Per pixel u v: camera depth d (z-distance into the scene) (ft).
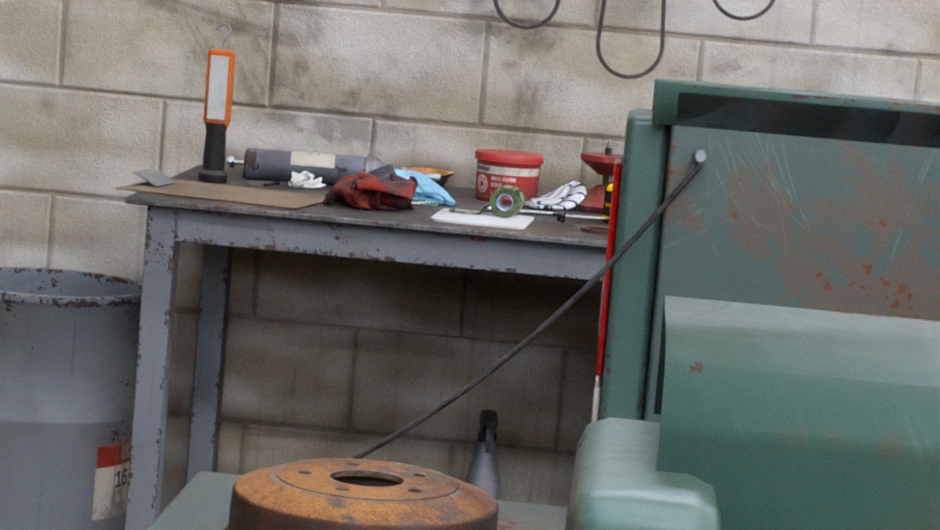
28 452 14.566
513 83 15.507
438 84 15.540
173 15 15.606
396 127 15.588
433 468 15.823
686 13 15.382
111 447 14.809
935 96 15.339
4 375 14.524
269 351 15.808
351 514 7.081
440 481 7.473
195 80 15.642
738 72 15.404
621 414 8.270
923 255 8.027
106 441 14.771
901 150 7.993
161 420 13.655
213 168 14.504
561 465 15.761
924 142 7.985
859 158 8.005
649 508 2.308
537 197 15.324
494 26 15.476
